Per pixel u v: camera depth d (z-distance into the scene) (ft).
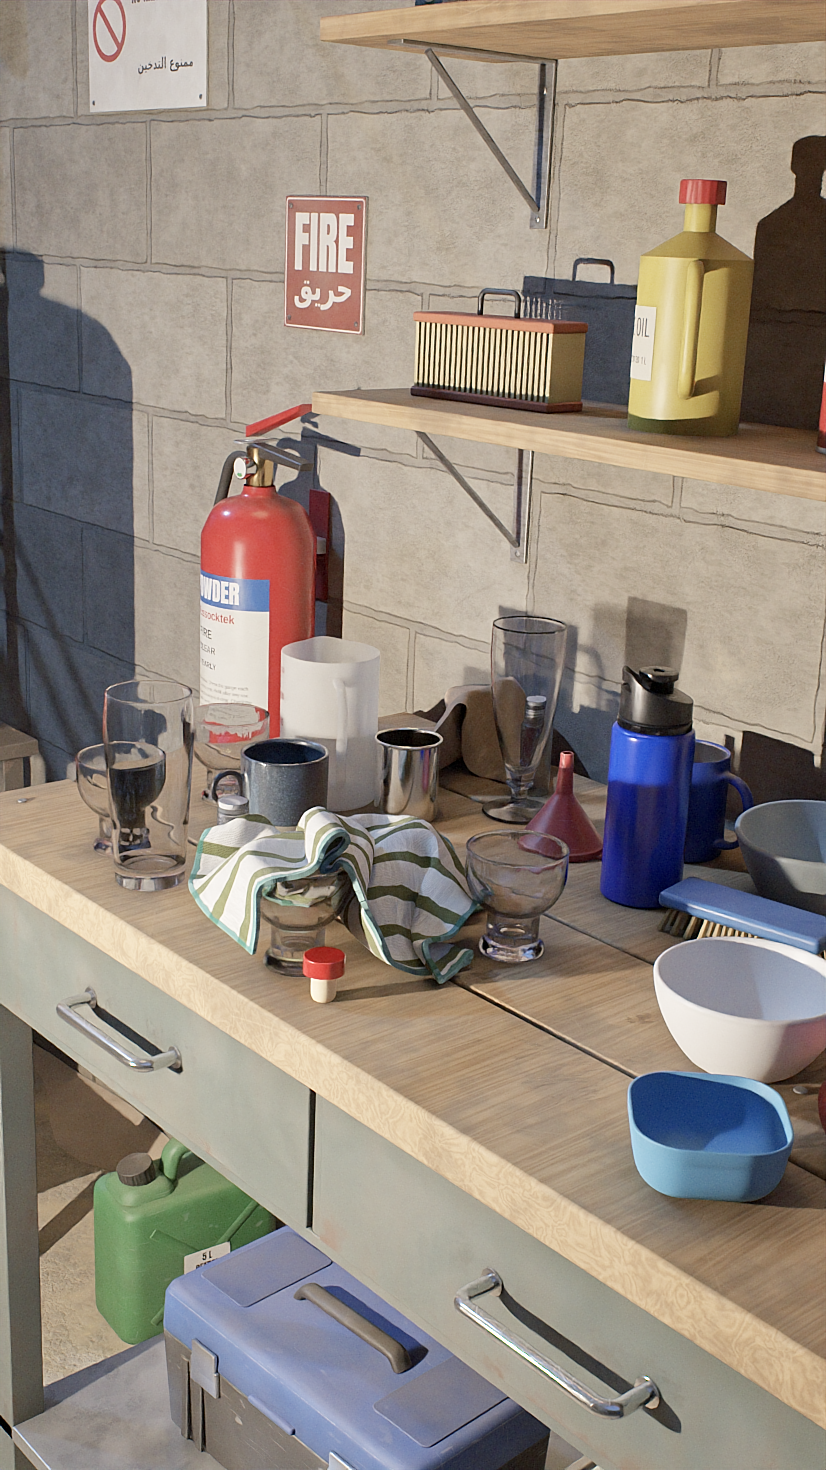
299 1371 5.468
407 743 5.500
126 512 8.207
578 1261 3.313
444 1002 4.149
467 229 6.053
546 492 5.963
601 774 5.982
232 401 7.361
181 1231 7.296
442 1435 5.194
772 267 5.069
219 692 6.818
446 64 5.998
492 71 5.830
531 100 5.712
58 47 7.989
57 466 8.662
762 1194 3.276
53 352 8.501
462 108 5.433
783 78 4.930
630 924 4.667
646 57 5.305
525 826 5.407
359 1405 5.321
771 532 5.233
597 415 5.234
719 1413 3.199
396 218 6.338
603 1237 3.245
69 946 5.000
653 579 5.641
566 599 5.974
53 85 8.080
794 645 5.236
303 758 5.358
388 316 6.466
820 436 4.505
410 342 6.392
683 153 5.255
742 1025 3.624
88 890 4.753
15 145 8.455
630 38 4.920
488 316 5.397
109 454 8.241
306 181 6.716
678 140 5.262
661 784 4.658
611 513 5.739
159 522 7.988
